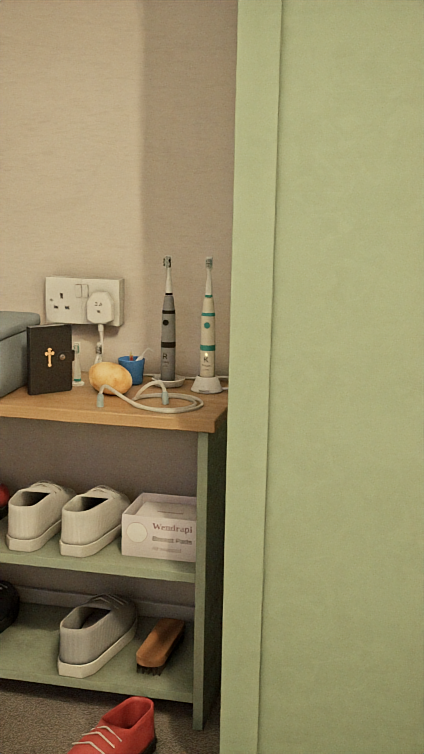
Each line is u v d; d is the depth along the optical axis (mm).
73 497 2020
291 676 1482
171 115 1929
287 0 1298
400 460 1386
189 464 2061
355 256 1344
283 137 1333
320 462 1410
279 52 1306
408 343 1352
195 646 1802
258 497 1431
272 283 1368
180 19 1891
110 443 2088
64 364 1873
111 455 2092
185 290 1991
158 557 1838
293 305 1374
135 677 1877
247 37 1311
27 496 1988
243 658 1485
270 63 1311
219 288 1976
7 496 2050
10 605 2070
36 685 1978
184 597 2122
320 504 1422
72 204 2004
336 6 1287
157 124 1938
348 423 1391
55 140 1986
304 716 1491
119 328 2035
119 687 1853
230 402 1412
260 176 1342
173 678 1877
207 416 1728
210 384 1891
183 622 2014
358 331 1363
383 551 1416
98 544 1861
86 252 2018
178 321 2007
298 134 1328
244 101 1327
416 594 1418
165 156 1947
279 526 1440
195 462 2057
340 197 1333
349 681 1465
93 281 1991
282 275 1369
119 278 2011
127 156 1963
